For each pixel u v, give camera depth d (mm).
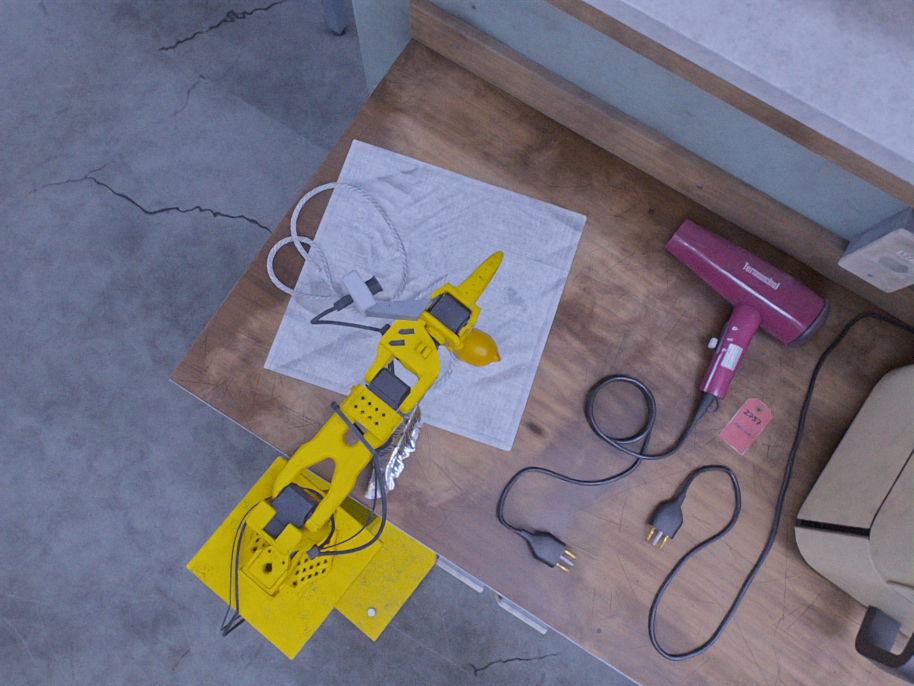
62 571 1665
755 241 929
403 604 1667
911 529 637
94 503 1697
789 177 811
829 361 899
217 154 1876
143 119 1891
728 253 855
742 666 827
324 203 927
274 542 577
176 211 1843
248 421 870
